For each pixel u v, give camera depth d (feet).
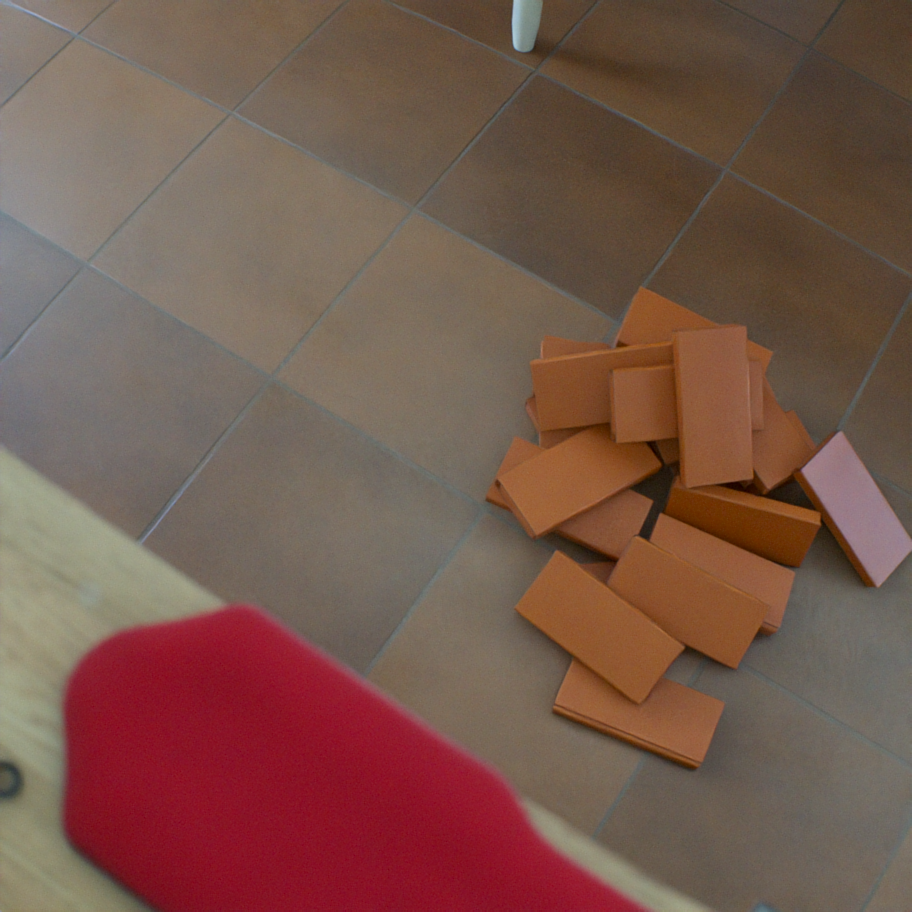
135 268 5.922
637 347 5.215
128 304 5.839
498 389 5.700
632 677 5.006
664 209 6.143
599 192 6.173
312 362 5.732
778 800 4.957
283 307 5.848
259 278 5.911
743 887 4.806
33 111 6.331
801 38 6.694
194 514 5.411
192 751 1.965
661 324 5.345
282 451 5.545
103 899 1.910
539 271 5.967
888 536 5.326
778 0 6.818
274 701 1.999
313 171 6.180
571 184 6.187
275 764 1.961
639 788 4.973
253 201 6.097
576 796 4.955
